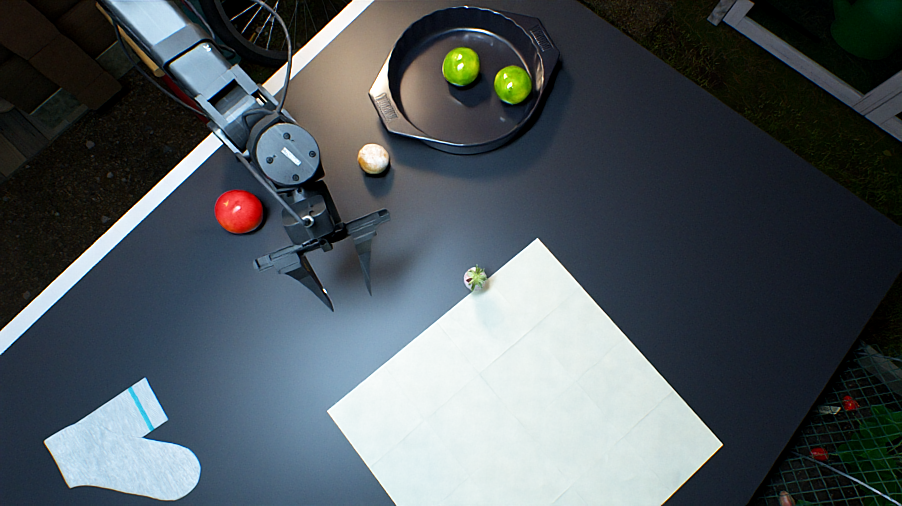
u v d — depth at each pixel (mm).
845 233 802
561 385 745
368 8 899
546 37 832
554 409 737
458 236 799
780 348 759
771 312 772
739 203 814
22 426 730
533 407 738
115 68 1762
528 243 797
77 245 1641
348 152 833
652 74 869
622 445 726
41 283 1611
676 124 847
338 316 769
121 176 1698
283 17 1846
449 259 790
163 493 707
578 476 716
